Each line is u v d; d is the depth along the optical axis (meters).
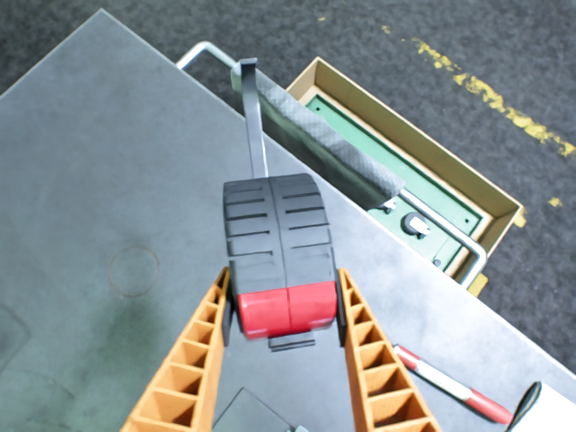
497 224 1.345
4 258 0.482
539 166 1.452
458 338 0.472
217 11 1.584
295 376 0.457
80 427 0.437
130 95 0.540
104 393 0.447
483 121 1.492
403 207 1.353
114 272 0.481
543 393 0.441
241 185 0.167
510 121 1.495
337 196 0.512
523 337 0.474
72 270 0.480
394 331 0.472
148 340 0.463
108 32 0.564
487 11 1.618
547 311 1.322
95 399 0.445
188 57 0.606
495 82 1.535
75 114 0.531
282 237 0.151
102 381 0.450
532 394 0.457
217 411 0.446
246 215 0.154
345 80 1.362
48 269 0.480
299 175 0.175
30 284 0.475
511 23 1.607
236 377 0.455
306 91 1.493
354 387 0.130
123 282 0.478
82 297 0.473
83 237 0.491
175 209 0.502
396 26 1.587
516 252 1.370
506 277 1.347
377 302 0.480
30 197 0.501
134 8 1.579
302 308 0.150
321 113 1.433
